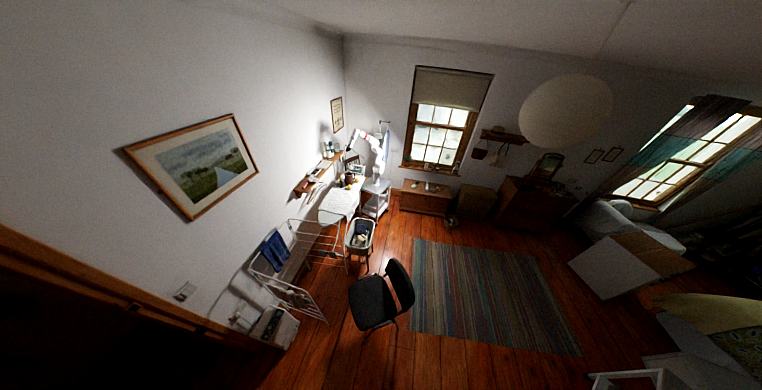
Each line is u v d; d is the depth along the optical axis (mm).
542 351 1738
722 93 1698
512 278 2403
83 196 528
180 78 732
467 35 1575
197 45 765
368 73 2388
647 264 1777
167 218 782
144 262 716
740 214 2491
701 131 1885
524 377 1572
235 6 878
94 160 540
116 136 581
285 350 1601
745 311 1417
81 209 528
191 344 1593
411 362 1651
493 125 2509
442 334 1852
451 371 1605
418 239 2878
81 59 475
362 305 1639
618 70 1801
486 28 1234
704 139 2124
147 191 695
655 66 1537
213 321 1076
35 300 996
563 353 1722
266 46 1138
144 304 721
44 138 441
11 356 924
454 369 1617
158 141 696
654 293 2275
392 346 1749
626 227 2368
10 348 920
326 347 1703
